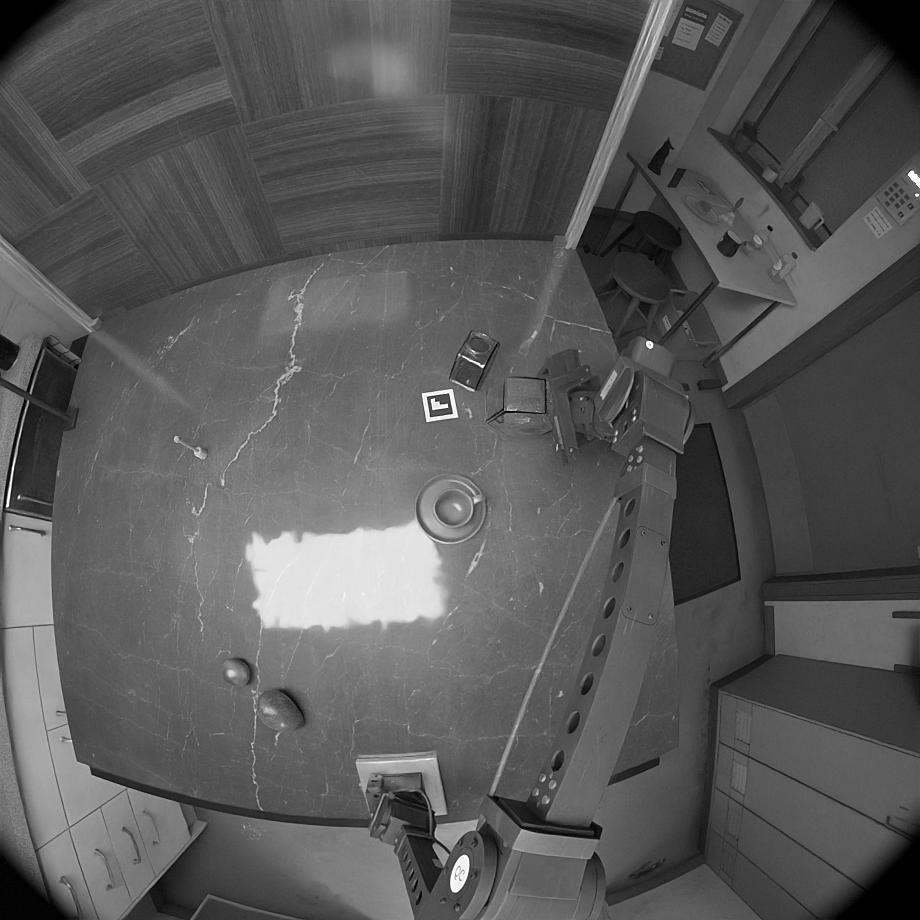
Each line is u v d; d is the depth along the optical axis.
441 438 0.701
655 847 0.974
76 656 0.489
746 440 1.648
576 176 0.660
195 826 0.857
